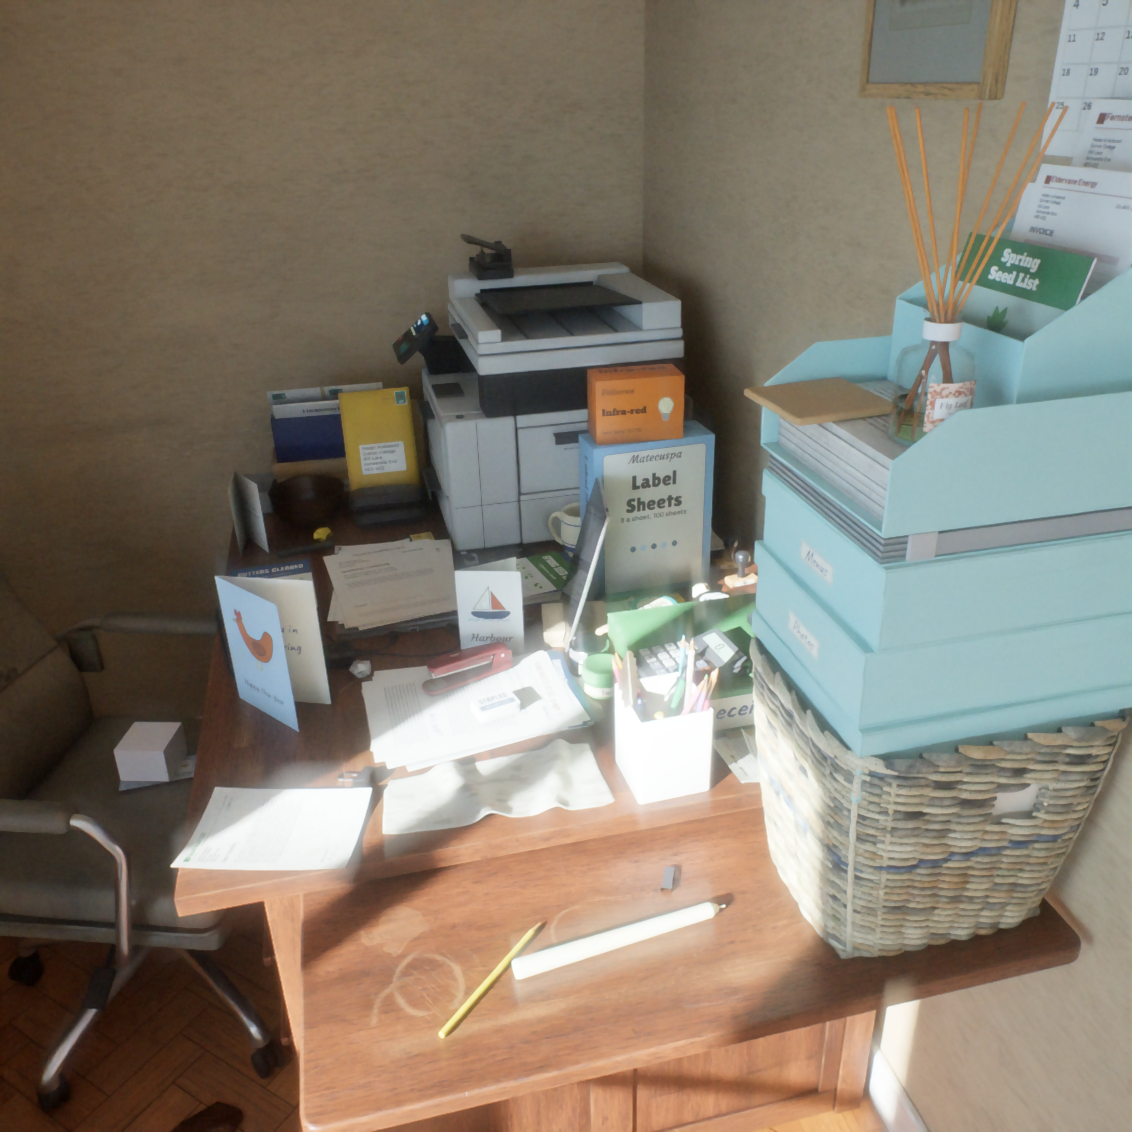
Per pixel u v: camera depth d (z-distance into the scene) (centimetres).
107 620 194.5
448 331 236.9
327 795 130.0
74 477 230.6
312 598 142.5
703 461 171.9
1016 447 82.7
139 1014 191.7
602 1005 104.9
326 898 119.7
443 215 225.5
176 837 168.0
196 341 224.3
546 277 209.7
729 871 122.1
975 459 82.2
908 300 100.3
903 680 91.5
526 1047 100.6
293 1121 171.0
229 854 121.0
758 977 107.6
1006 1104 134.2
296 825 126.0
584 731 142.6
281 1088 176.7
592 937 110.7
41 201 205.5
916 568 85.2
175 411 229.7
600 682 148.2
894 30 125.0
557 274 210.1
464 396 199.6
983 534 86.0
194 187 211.2
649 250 235.0
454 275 209.6
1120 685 98.2
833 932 108.9
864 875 101.4
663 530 175.4
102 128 202.6
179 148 207.4
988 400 88.5
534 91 219.1
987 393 88.5
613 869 122.9
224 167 210.9
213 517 242.4
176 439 232.4
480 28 211.3
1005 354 85.5
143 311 219.0
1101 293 82.7
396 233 224.8
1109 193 85.7
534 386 185.6
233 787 133.2
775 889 119.2
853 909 104.9
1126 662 97.0
